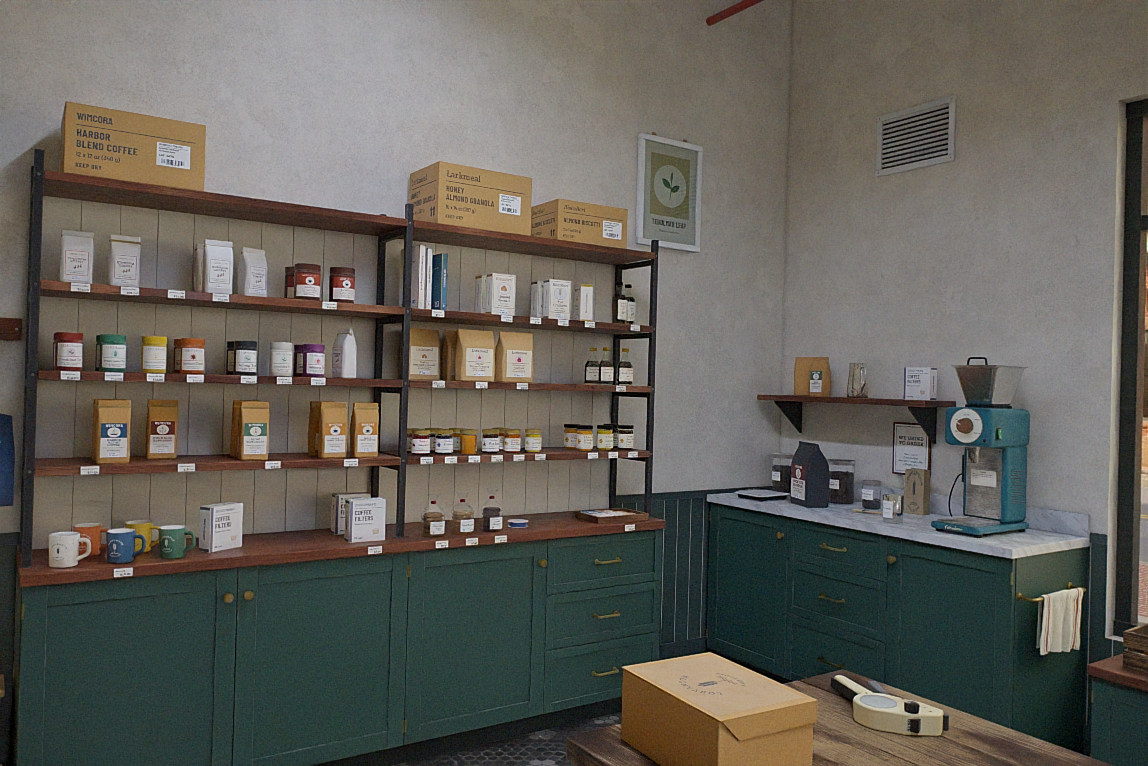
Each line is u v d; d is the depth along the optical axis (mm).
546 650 3525
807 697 1431
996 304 3785
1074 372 3505
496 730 3455
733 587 4325
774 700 1413
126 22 2988
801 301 4701
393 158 3531
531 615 3478
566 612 3571
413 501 3582
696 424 4456
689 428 4430
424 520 3264
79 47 2910
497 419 3797
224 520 2923
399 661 3160
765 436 4735
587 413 4063
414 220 3251
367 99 3467
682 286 4394
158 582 2712
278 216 3105
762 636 4155
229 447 3178
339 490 3408
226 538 2932
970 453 3468
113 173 2706
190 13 3101
